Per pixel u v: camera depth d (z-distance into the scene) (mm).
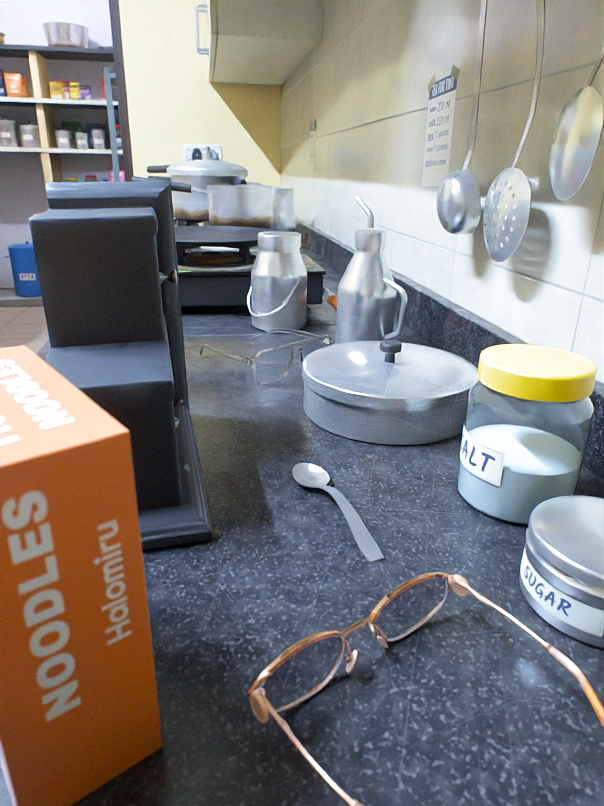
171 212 521
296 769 251
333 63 1509
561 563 316
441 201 703
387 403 528
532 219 619
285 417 606
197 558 385
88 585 208
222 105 2513
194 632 324
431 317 861
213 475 489
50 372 253
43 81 4305
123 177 4550
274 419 600
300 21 1597
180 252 1013
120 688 232
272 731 267
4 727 203
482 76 715
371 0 1157
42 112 4272
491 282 714
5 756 207
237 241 952
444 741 264
